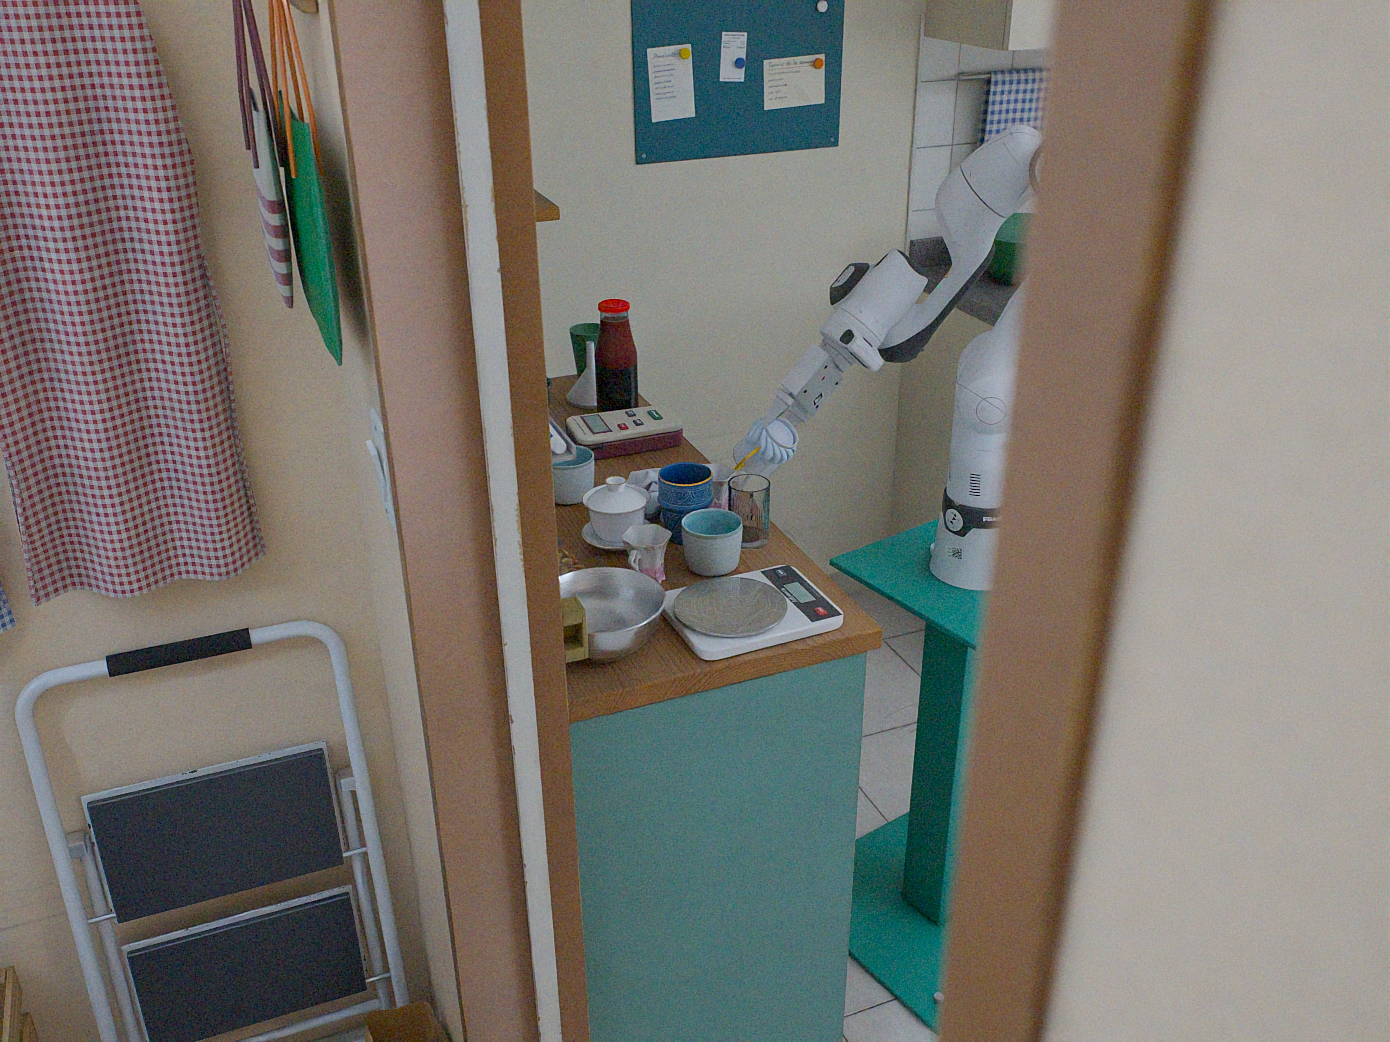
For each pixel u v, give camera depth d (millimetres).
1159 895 249
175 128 1388
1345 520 191
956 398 1893
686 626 1620
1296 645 204
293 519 1687
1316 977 213
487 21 1099
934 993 2232
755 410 3146
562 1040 1671
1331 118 180
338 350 1252
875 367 1913
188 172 1415
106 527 1540
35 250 1401
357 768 1835
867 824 2652
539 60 2591
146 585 1596
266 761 1797
